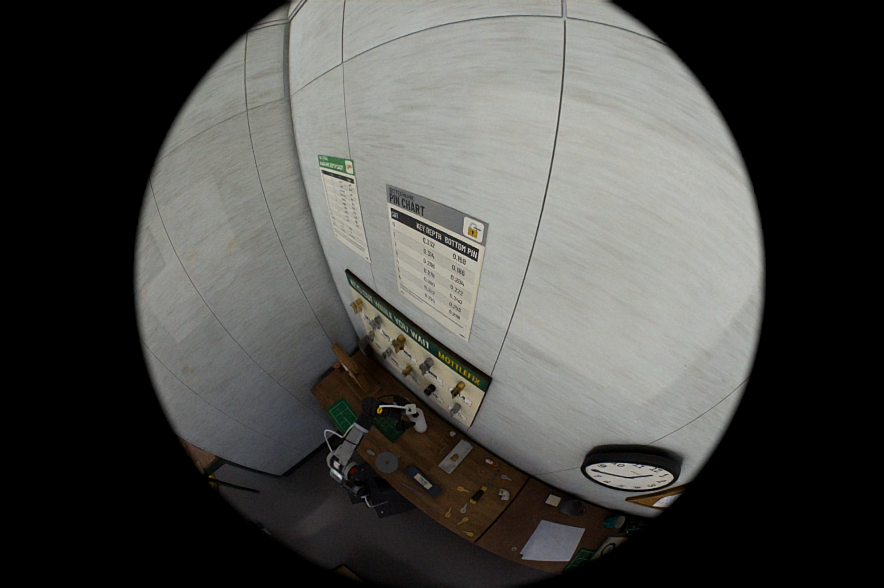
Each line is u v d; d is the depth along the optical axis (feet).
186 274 1.370
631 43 0.243
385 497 3.989
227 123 1.167
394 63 0.773
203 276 1.593
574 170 0.627
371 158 1.260
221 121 1.088
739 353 0.322
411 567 2.290
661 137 0.370
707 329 0.458
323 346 3.697
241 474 3.130
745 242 0.253
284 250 2.487
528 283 0.999
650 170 0.450
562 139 0.596
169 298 1.179
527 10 0.348
